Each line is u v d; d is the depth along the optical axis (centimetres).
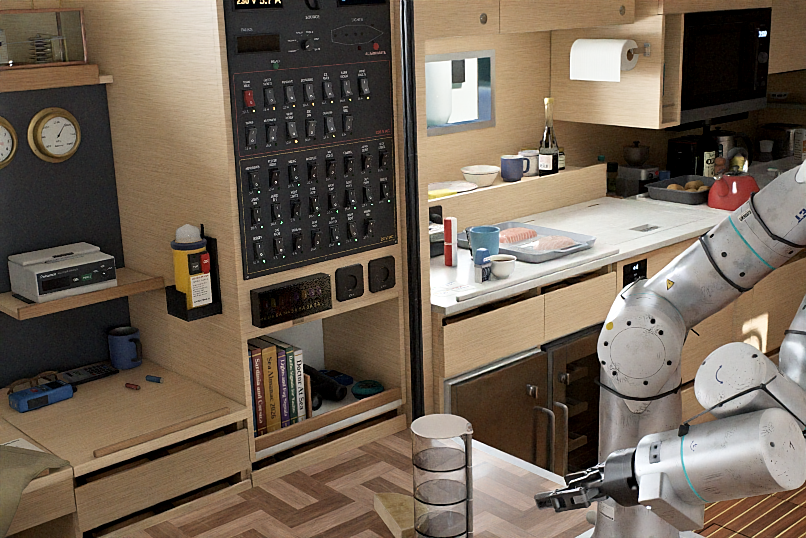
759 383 126.9
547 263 302.7
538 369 292.0
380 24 247.2
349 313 284.8
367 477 197.5
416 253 209.7
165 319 262.4
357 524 180.2
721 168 404.8
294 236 240.9
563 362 299.3
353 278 255.8
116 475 220.9
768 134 496.5
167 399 246.6
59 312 263.5
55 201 257.7
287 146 235.2
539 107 406.8
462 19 314.2
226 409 235.8
